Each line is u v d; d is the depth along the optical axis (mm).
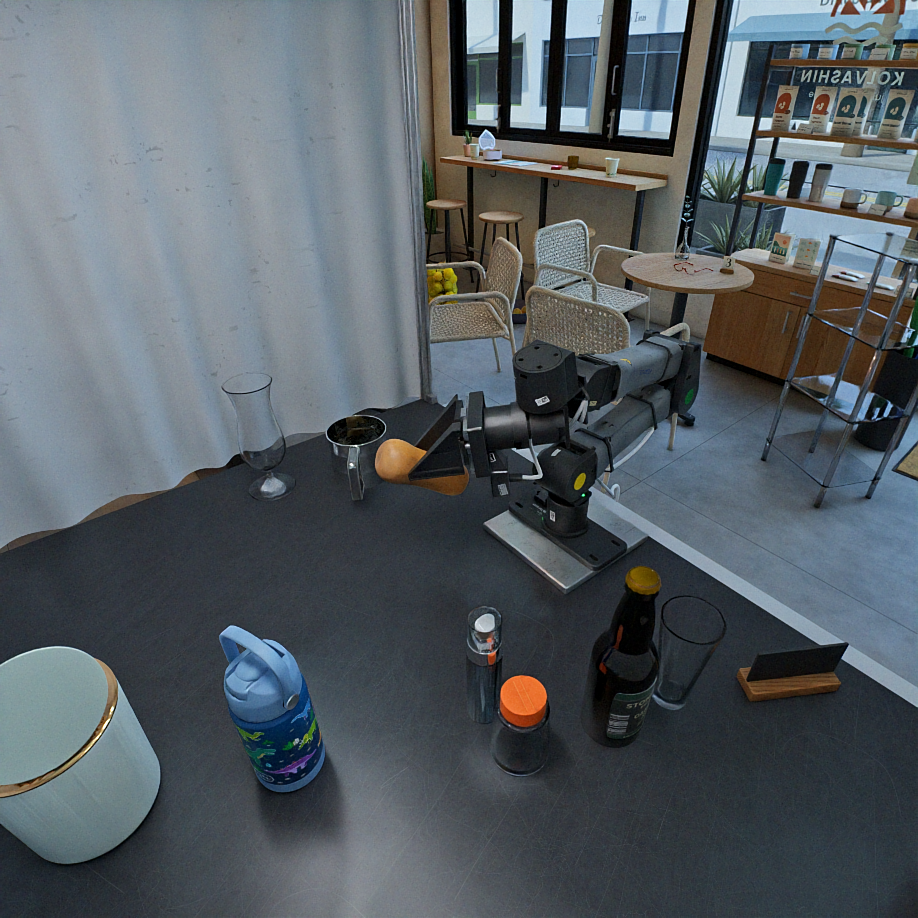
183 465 1037
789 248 3093
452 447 718
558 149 4244
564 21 3906
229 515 951
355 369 1182
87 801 482
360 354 1173
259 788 581
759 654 628
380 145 991
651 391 891
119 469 972
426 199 5094
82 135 744
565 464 786
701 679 679
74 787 466
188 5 747
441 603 787
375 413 3106
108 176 782
